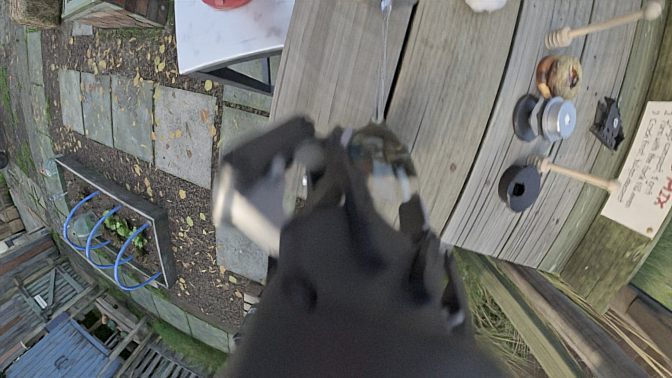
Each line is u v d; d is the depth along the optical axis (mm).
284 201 1158
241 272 1402
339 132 120
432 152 195
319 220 55
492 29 143
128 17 666
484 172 194
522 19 132
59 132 1174
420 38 158
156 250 1342
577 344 186
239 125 1028
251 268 1373
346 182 69
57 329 1145
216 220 56
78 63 925
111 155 1187
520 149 179
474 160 197
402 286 60
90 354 1216
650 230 101
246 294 1314
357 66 174
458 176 200
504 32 141
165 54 908
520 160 183
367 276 53
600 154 159
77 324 1357
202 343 1882
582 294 181
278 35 287
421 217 117
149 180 1220
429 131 188
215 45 296
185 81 962
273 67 913
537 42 136
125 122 1074
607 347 137
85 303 1610
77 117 1093
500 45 147
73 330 1269
